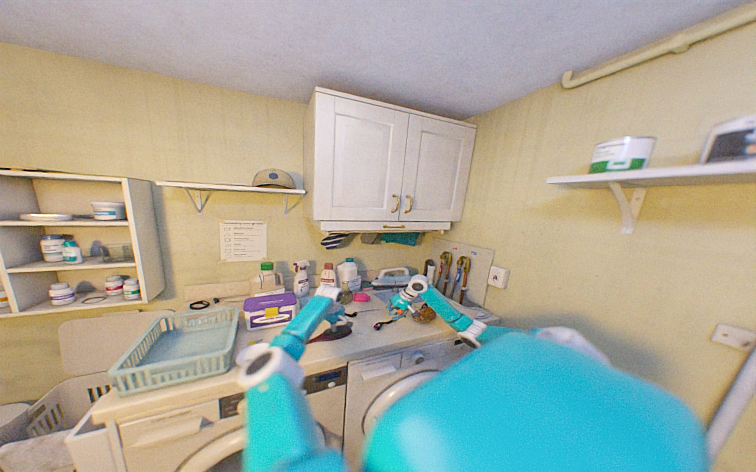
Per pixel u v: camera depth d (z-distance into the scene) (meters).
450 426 0.248
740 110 0.506
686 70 0.570
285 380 0.368
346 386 0.829
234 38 0.666
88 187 0.872
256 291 1.029
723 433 0.488
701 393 0.563
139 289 0.898
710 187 0.543
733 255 0.519
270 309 0.847
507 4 0.520
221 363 0.628
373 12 0.557
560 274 0.830
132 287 0.878
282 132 1.086
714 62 0.534
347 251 1.368
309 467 0.230
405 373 0.920
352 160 0.932
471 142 1.143
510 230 0.998
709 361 0.551
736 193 0.513
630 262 0.668
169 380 0.585
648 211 0.633
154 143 0.919
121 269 0.969
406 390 0.880
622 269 0.683
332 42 0.666
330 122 0.863
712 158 0.447
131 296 0.882
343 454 0.895
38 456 0.698
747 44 0.497
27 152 0.796
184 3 0.553
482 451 0.223
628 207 0.626
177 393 0.575
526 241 0.937
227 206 1.070
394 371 0.839
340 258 1.361
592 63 0.712
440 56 0.708
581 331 0.778
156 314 1.035
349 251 1.373
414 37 0.633
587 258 0.758
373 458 0.241
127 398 0.553
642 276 0.647
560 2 0.510
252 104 1.014
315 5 0.543
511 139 0.982
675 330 0.596
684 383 0.586
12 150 0.782
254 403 0.341
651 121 0.624
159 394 0.568
